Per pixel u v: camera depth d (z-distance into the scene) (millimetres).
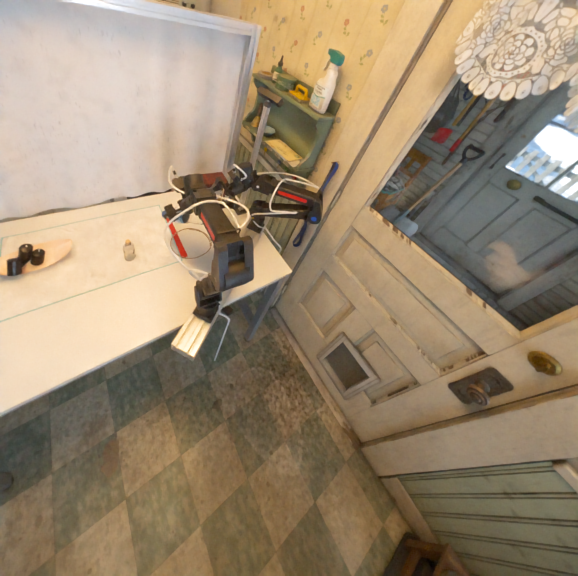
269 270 1070
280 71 1174
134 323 796
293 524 1058
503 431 755
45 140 872
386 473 1177
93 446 1094
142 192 1232
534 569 766
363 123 936
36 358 676
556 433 657
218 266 522
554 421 656
